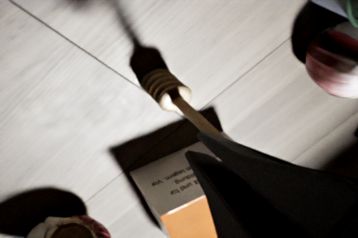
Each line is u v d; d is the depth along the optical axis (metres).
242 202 0.144
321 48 0.248
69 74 0.199
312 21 0.254
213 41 0.228
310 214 0.109
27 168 0.230
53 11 0.174
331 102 0.334
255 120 0.301
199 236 0.284
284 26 0.246
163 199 0.250
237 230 0.131
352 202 0.100
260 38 0.243
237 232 0.130
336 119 0.358
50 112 0.210
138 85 0.225
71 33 0.185
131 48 0.205
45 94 0.201
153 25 0.202
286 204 0.117
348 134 0.390
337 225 0.102
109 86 0.216
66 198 0.264
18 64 0.183
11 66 0.182
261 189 0.127
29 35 0.176
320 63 0.245
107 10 0.185
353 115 0.368
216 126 0.284
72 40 0.187
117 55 0.204
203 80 0.246
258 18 0.231
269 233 0.132
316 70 0.251
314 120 0.341
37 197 0.250
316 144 0.374
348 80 0.237
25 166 0.228
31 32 0.176
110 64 0.206
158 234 0.354
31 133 0.214
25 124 0.208
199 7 0.207
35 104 0.202
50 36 0.181
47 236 0.240
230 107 0.276
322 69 0.245
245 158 0.138
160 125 0.256
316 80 0.257
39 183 0.242
